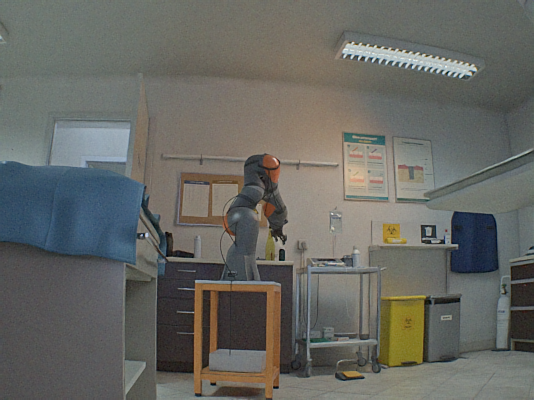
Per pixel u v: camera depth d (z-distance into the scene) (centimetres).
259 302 331.3
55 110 378.5
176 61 371.2
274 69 386.4
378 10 290.4
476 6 268.2
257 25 317.9
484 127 438.6
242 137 397.4
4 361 62.3
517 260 360.1
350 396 242.4
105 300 67.2
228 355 250.0
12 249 66.3
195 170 385.7
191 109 396.1
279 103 408.8
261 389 267.7
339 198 398.5
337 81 405.0
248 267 263.6
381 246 377.5
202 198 380.4
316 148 404.9
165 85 397.4
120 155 519.9
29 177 68.8
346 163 404.6
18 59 344.1
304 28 320.3
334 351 370.8
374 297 385.0
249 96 406.2
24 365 62.8
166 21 309.9
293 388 271.2
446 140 427.2
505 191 90.0
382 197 403.0
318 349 369.4
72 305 66.2
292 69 385.5
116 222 67.6
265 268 337.0
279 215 313.2
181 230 373.9
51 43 325.5
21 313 64.5
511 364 289.3
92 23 304.2
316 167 401.3
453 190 99.1
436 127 428.4
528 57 323.0
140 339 122.7
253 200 282.3
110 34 322.2
